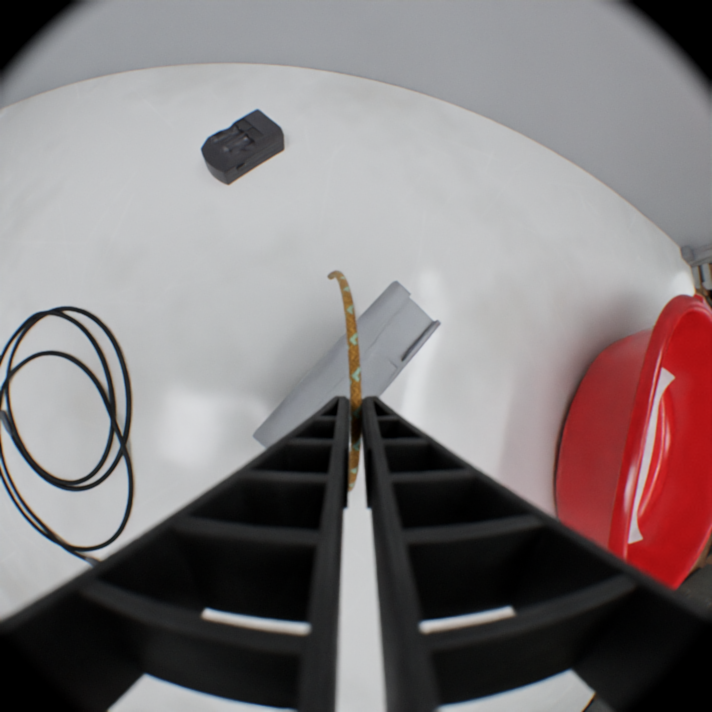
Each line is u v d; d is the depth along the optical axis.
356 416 0.098
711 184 0.232
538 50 0.204
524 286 0.324
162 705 0.204
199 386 0.262
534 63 0.226
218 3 0.188
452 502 0.052
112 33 0.185
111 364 0.249
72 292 0.245
